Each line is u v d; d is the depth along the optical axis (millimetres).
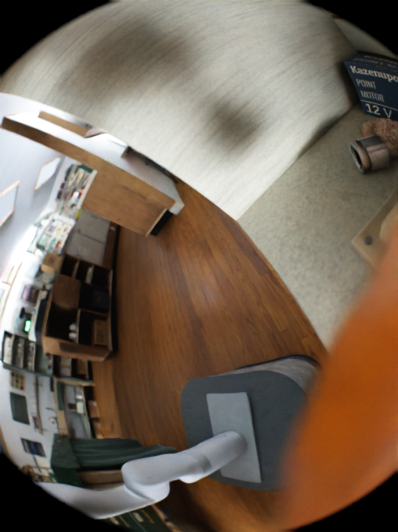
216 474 274
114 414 1426
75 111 72
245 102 112
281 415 288
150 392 1090
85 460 325
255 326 746
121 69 61
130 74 68
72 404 1701
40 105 852
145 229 1724
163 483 115
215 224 1183
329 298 112
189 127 121
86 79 54
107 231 3050
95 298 1910
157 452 603
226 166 159
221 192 180
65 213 4731
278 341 646
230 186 178
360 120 108
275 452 236
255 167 168
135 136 112
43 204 3827
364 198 106
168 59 66
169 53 61
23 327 2028
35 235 3412
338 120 133
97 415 1821
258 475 204
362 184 109
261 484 179
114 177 1188
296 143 155
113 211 1455
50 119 741
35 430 773
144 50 52
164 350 1132
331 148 138
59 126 855
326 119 132
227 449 254
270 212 179
